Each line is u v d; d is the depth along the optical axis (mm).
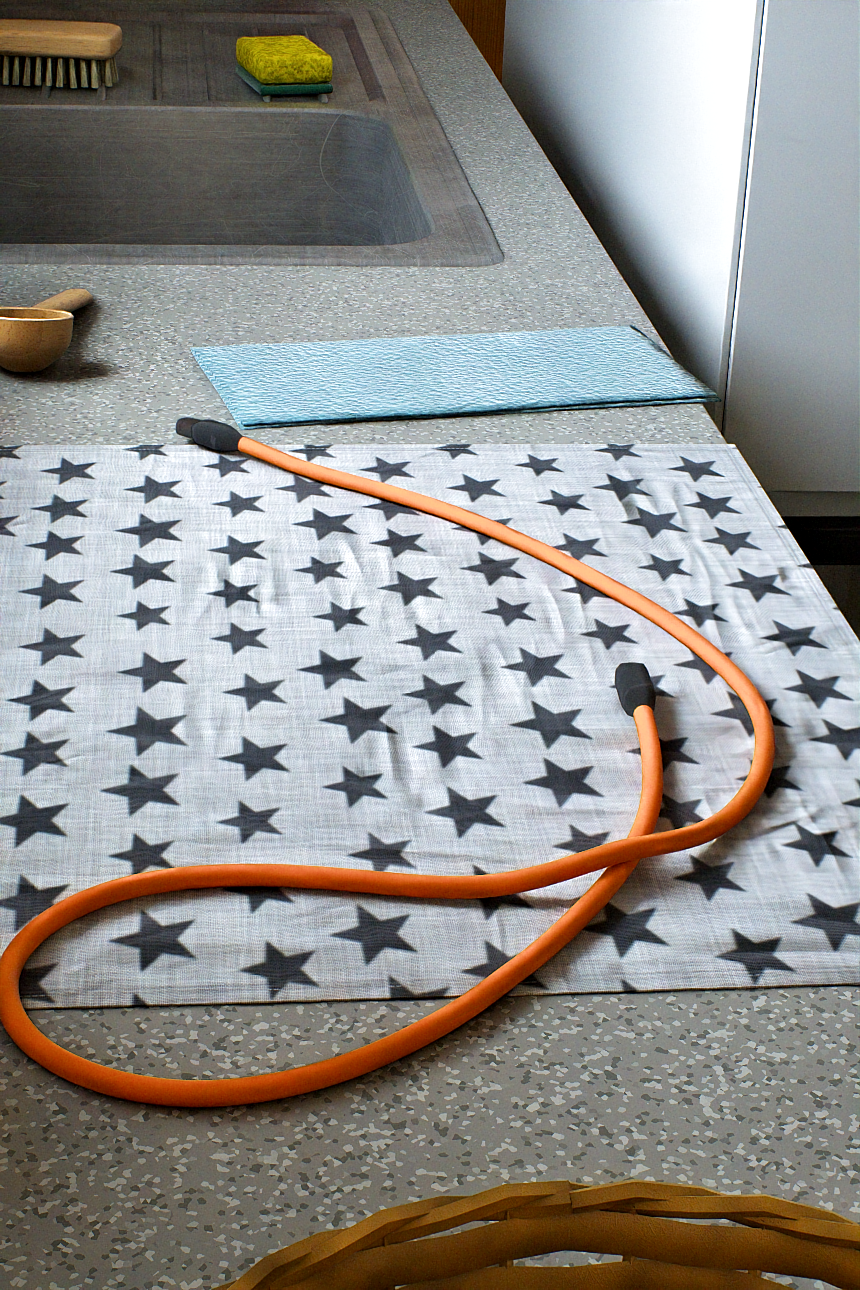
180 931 731
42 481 1070
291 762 834
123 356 1240
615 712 881
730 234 1453
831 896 765
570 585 987
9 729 848
